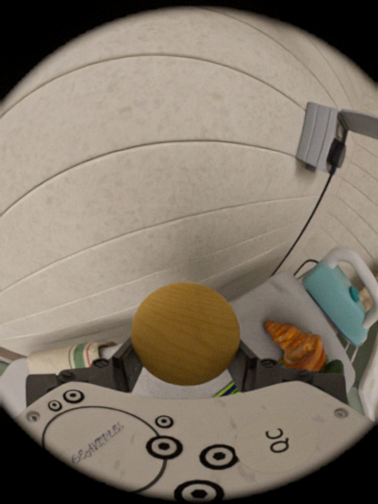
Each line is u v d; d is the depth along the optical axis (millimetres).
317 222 490
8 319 88
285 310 225
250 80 62
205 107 83
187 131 97
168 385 144
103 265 162
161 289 95
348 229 379
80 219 108
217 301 92
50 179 66
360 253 339
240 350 74
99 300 207
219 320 85
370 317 117
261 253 378
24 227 68
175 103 72
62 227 100
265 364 56
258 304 236
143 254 184
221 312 88
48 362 103
